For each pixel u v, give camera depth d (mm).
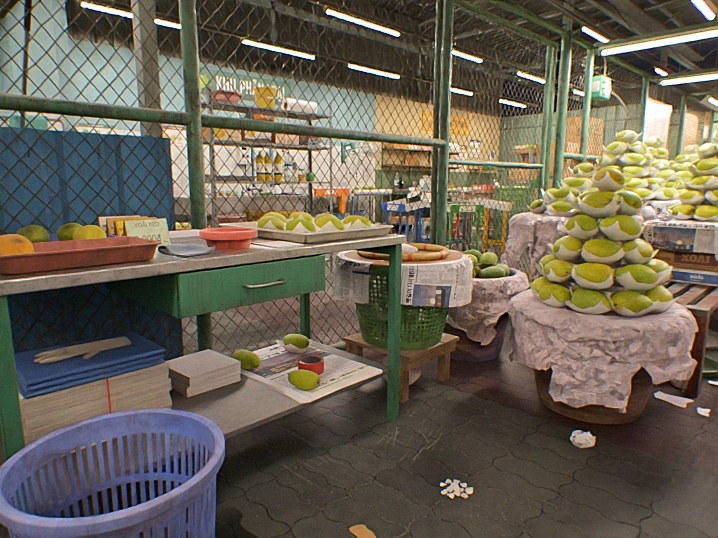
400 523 1380
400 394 2135
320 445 1790
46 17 4100
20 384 1278
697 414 2034
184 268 1247
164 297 1315
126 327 1865
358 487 1543
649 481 1576
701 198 2791
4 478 879
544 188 4235
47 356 1361
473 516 1409
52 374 1270
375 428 1914
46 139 1608
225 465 1662
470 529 1356
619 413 1925
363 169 9503
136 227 1483
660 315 1853
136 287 1444
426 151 10528
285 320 3420
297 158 8364
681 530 1353
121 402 1405
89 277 1092
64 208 1653
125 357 1395
